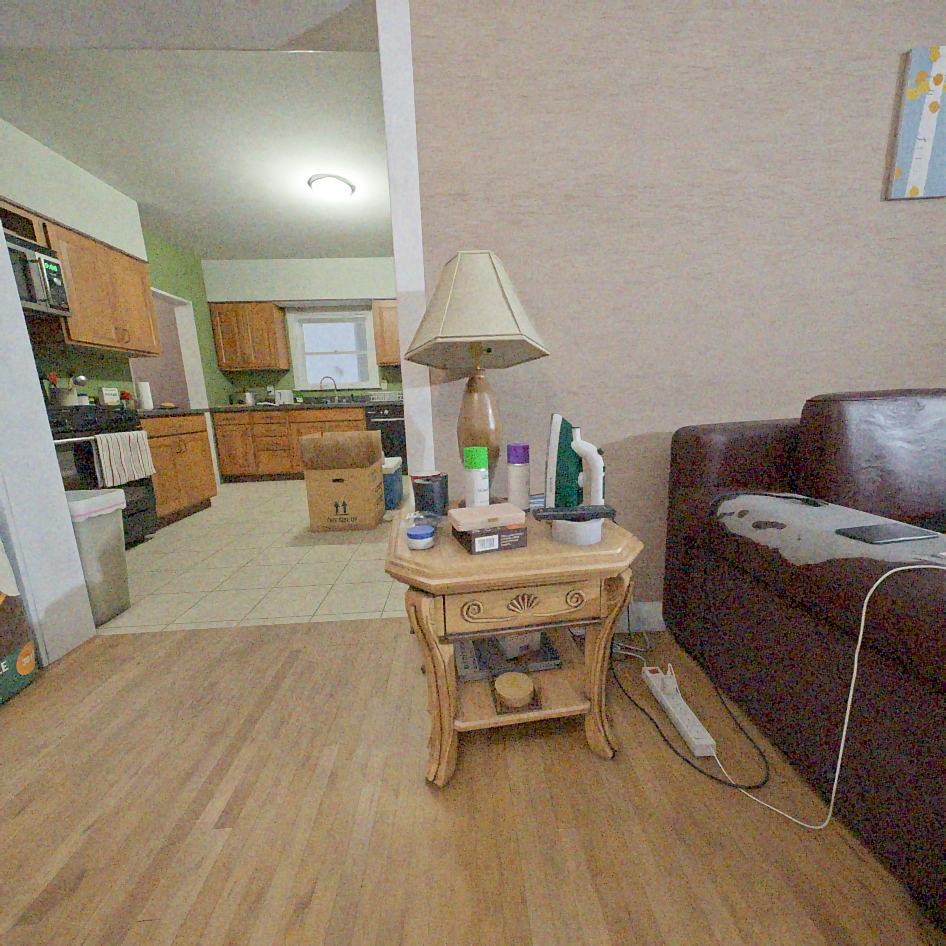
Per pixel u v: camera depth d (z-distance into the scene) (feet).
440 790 3.184
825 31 4.154
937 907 2.200
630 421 4.778
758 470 4.098
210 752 3.622
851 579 2.421
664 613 4.860
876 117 4.315
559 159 4.248
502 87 4.110
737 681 3.663
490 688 3.524
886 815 2.430
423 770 3.359
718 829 2.844
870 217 4.490
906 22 4.174
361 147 9.002
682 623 4.492
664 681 3.910
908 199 4.468
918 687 2.224
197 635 5.475
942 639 1.982
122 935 2.410
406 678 4.467
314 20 4.158
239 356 16.196
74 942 2.393
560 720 3.818
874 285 4.622
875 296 4.644
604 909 2.430
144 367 17.128
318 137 8.626
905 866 2.345
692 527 4.021
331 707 4.087
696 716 3.817
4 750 3.757
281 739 3.726
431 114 4.124
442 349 4.257
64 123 8.052
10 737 3.902
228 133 8.429
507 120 4.164
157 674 4.712
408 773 3.337
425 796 3.141
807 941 2.276
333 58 6.697
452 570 2.736
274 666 4.763
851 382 4.811
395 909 2.464
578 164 4.265
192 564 7.972
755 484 4.125
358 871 2.666
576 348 4.600
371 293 15.991
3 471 4.577
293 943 2.334
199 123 8.119
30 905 2.581
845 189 4.427
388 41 3.949
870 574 2.343
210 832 2.949
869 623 2.326
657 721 3.772
